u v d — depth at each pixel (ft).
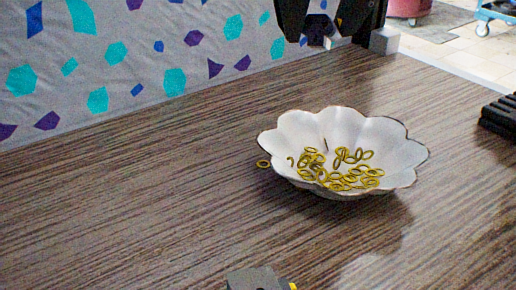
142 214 2.043
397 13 10.254
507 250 1.934
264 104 2.767
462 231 2.010
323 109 2.431
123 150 2.392
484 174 2.311
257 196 2.149
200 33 2.716
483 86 2.992
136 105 2.674
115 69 2.515
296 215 2.060
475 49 9.686
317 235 1.972
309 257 1.879
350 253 1.900
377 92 2.905
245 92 2.869
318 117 2.405
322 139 2.382
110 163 2.309
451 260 1.886
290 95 2.854
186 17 2.625
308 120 2.398
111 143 2.436
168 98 2.774
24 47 2.219
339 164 2.216
